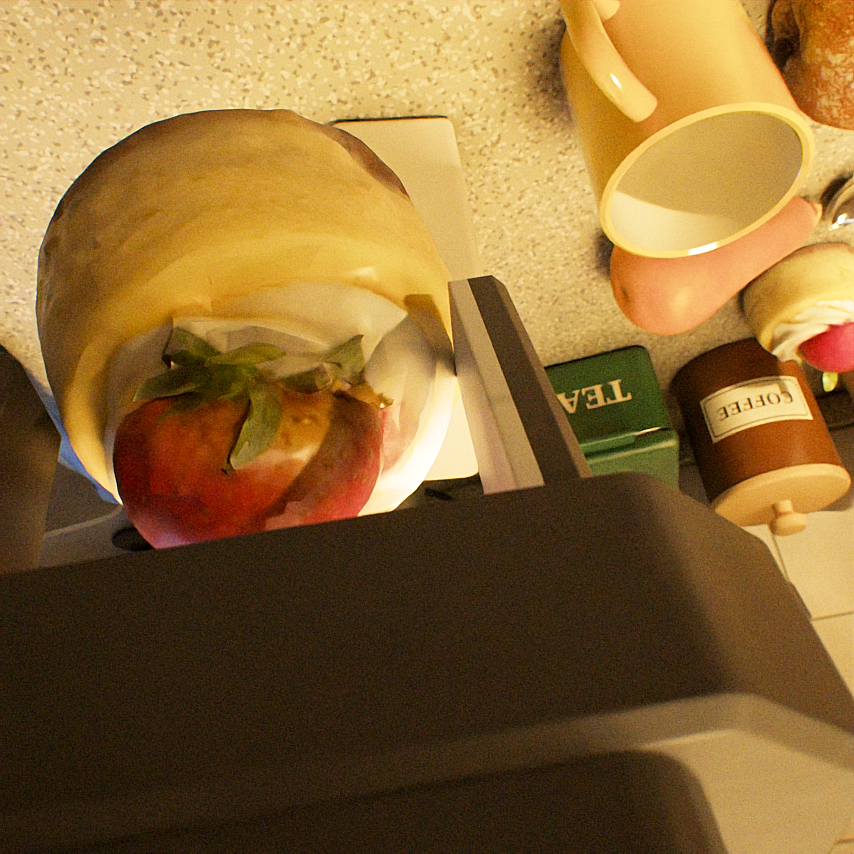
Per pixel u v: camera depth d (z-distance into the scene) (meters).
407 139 0.379
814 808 0.069
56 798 0.057
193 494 0.115
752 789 0.065
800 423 0.569
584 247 0.489
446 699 0.059
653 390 0.571
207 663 0.063
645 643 0.061
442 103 0.384
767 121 0.337
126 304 0.122
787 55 0.361
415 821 0.055
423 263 0.137
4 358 0.127
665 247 0.353
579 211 0.461
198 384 0.116
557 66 0.374
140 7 0.325
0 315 0.479
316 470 0.119
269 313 0.123
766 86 0.293
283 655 0.063
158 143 0.136
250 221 0.123
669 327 0.458
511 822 0.055
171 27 0.334
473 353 0.111
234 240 0.121
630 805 0.055
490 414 0.101
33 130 0.370
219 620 0.066
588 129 0.329
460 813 0.056
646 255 0.350
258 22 0.337
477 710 0.058
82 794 0.057
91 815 0.056
